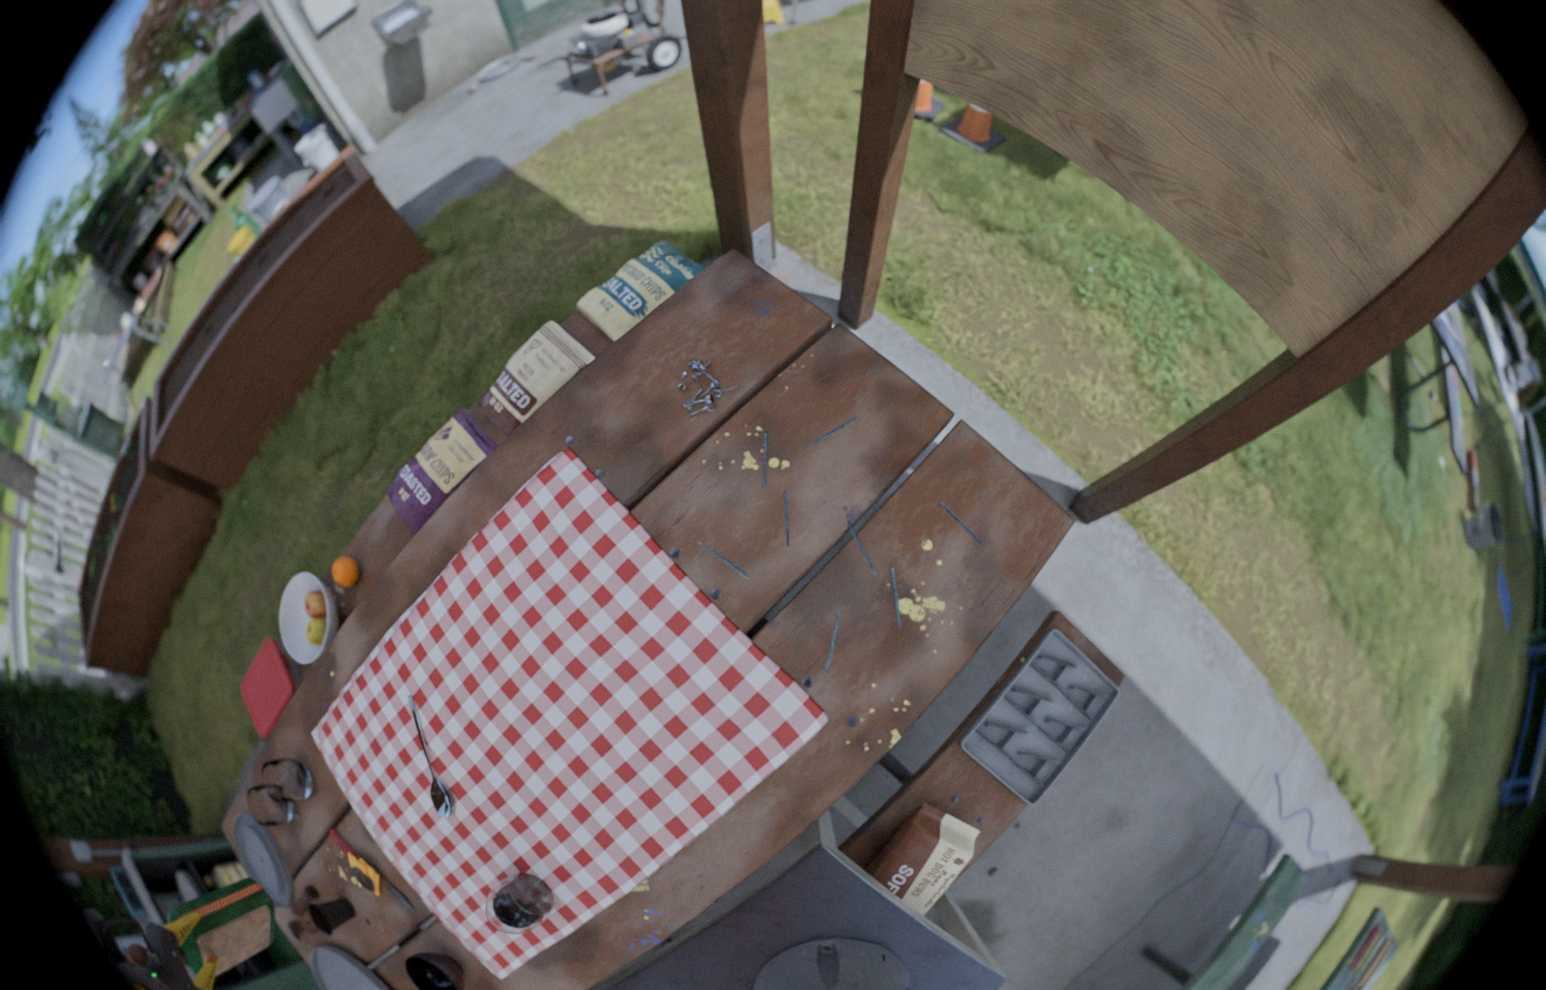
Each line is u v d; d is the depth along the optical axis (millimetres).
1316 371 528
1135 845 1111
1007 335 1664
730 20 801
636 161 1999
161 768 935
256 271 1290
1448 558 1252
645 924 515
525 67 2482
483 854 537
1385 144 197
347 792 548
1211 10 279
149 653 1161
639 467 717
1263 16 223
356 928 453
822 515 691
